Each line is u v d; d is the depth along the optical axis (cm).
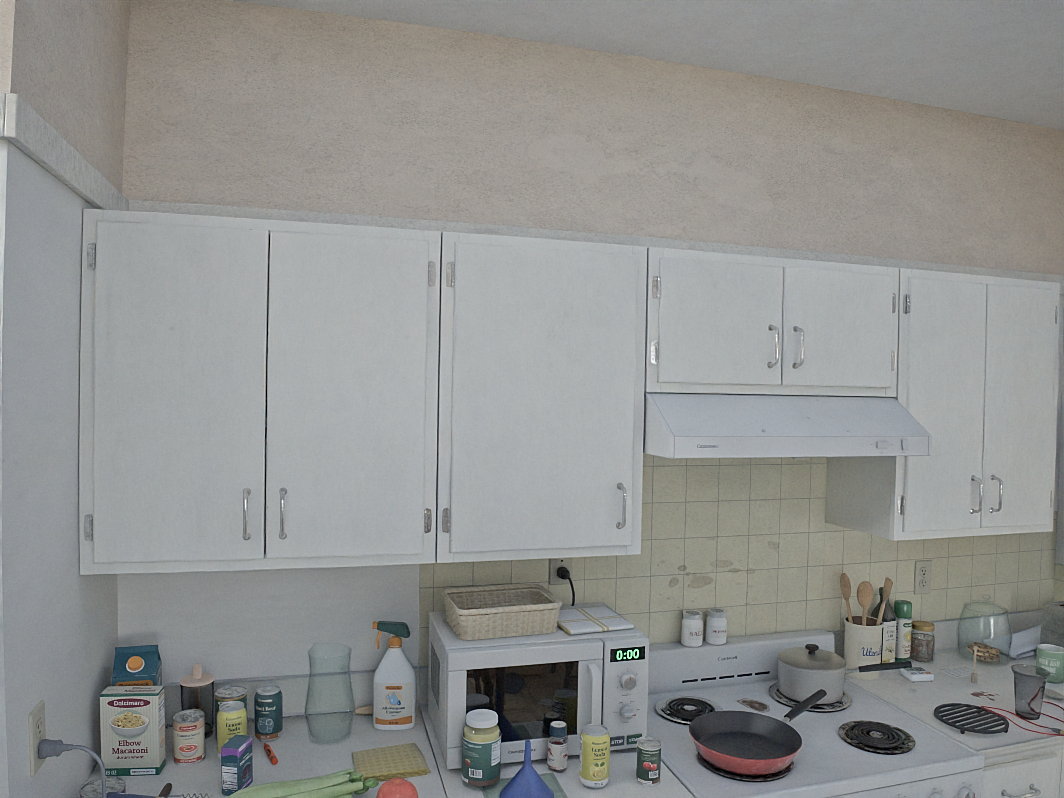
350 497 166.0
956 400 210.6
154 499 155.1
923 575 246.6
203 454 157.6
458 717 164.4
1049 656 219.0
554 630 179.0
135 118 181.4
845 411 195.8
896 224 242.4
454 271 171.7
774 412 189.3
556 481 178.8
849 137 236.9
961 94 235.0
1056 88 226.1
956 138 248.7
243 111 188.2
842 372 199.9
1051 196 260.8
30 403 126.2
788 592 233.2
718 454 176.5
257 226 160.8
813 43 204.7
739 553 228.1
